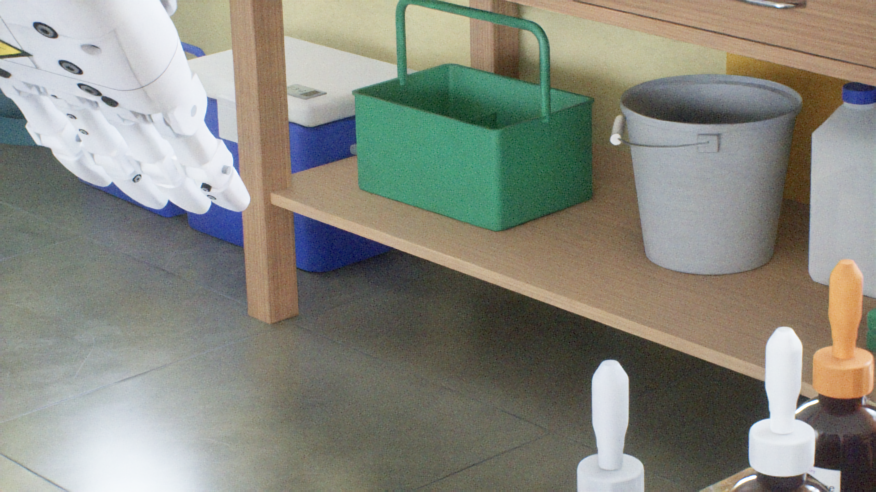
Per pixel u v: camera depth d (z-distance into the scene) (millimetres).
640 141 3194
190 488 3135
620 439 863
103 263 3983
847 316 952
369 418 3336
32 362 3572
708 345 2984
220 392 3441
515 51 3917
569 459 3186
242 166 3638
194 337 3650
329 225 3879
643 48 3727
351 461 3201
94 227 4163
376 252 3972
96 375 3516
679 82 3343
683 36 2864
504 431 3280
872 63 2651
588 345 3572
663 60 3700
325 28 4344
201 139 740
